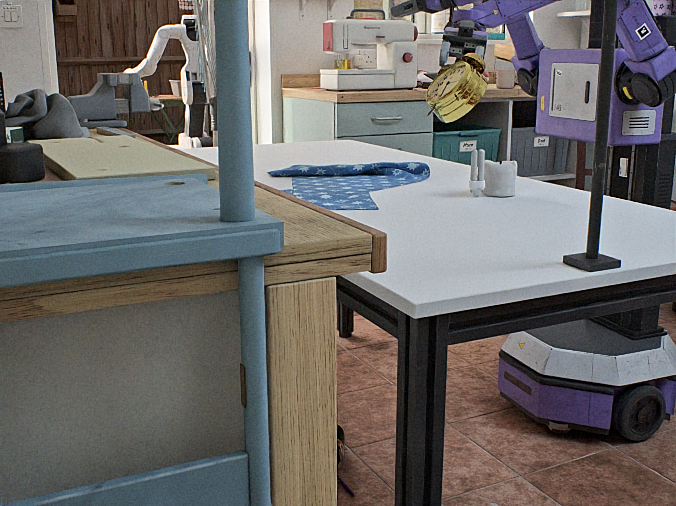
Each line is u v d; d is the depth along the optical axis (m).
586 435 2.159
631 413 2.082
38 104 1.451
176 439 0.729
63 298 0.608
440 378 1.010
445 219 1.439
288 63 3.496
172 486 0.664
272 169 2.074
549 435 2.161
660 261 1.143
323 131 3.160
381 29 3.156
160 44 5.426
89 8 6.664
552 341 2.178
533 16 4.042
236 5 0.603
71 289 0.608
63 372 0.666
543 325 1.068
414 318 0.959
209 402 0.735
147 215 0.673
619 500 1.838
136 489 0.650
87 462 0.694
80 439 0.686
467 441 2.132
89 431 0.688
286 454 0.734
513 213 1.492
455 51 1.658
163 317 0.696
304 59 3.526
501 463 2.019
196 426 0.735
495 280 1.049
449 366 2.649
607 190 2.235
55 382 0.665
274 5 3.404
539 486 1.903
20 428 0.660
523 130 3.520
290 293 0.697
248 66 0.623
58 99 1.478
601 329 2.271
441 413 1.024
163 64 7.060
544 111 2.182
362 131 3.107
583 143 3.397
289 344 0.709
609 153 2.215
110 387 0.688
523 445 2.107
